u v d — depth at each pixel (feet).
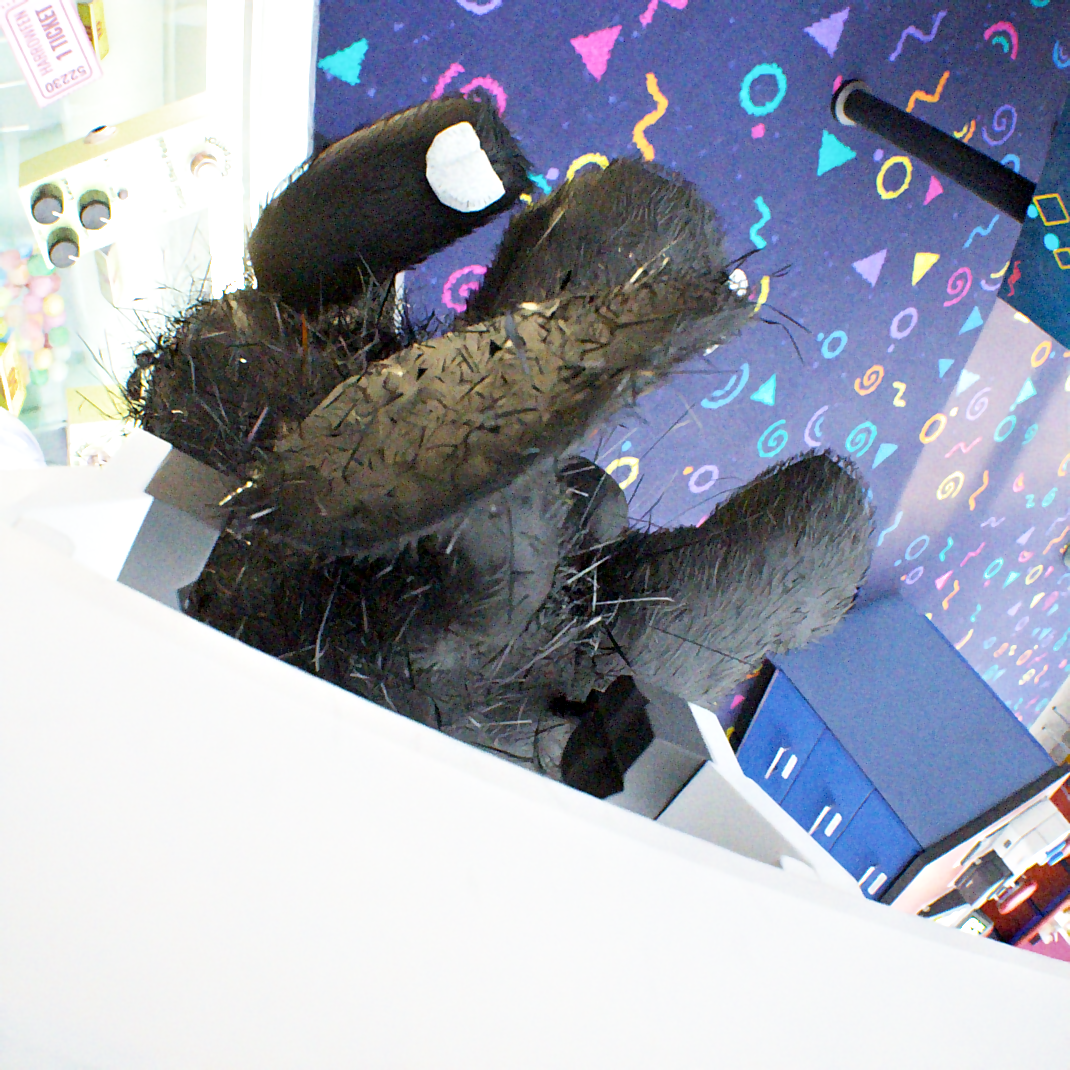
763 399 7.196
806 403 7.476
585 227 0.566
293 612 0.414
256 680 0.210
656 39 4.731
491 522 0.282
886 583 10.339
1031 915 23.406
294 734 0.201
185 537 0.320
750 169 5.636
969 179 4.806
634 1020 0.181
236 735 0.190
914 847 8.076
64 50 1.053
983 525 10.648
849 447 8.180
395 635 0.356
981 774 8.755
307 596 0.415
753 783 0.390
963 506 10.047
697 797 0.385
